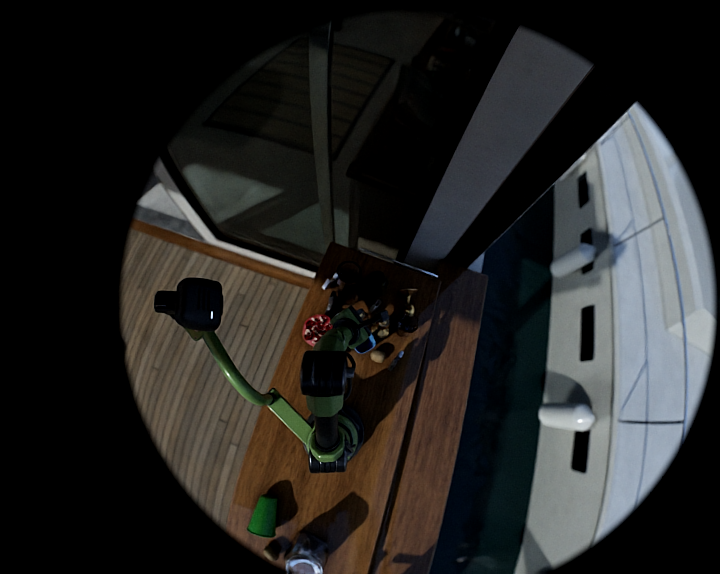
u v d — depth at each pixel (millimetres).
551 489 2308
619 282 2416
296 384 787
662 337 2382
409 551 765
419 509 816
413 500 821
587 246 2659
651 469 1894
